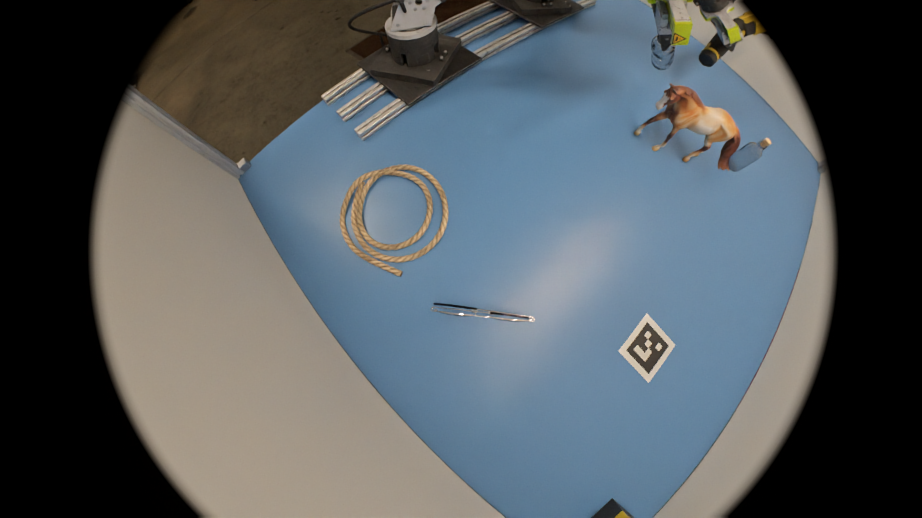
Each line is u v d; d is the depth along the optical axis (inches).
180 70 62.03
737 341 13.51
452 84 18.49
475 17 20.54
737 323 13.81
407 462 10.17
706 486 10.04
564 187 16.27
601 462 12.26
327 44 58.10
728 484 9.03
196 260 7.96
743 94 19.00
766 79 17.46
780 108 17.95
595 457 12.36
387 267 14.87
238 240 11.93
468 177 16.51
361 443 8.93
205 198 11.13
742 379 12.85
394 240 15.62
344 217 15.80
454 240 15.56
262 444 5.40
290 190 16.64
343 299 14.83
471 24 20.48
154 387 3.79
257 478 4.47
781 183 16.42
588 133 17.28
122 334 3.73
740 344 13.45
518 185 16.33
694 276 14.71
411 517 7.30
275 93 54.30
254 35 62.58
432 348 14.13
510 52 19.39
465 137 17.25
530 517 11.57
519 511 11.70
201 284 7.50
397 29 14.23
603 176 16.45
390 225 15.85
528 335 14.20
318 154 17.26
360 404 11.18
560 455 12.50
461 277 15.04
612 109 17.87
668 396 13.00
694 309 14.20
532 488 12.06
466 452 12.71
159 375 4.09
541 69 18.86
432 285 14.96
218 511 3.10
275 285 12.53
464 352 14.06
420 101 18.13
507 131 17.33
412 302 14.75
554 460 12.44
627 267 14.97
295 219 16.11
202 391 4.95
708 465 11.05
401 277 15.09
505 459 12.56
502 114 17.70
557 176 16.46
